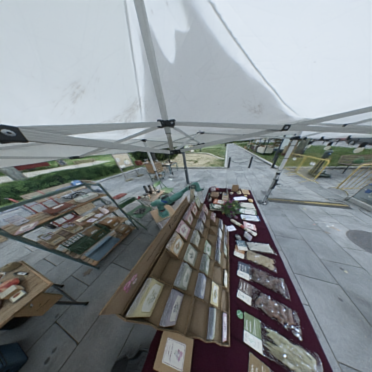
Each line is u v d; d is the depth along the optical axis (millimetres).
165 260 459
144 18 447
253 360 455
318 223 1821
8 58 500
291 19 443
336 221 1832
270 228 1799
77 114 961
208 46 673
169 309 337
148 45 493
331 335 809
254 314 575
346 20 390
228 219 1281
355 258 1282
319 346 475
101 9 520
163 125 684
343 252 1356
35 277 834
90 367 763
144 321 309
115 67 765
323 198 2501
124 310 288
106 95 914
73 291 1189
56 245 999
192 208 712
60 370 761
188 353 466
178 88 982
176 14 562
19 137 196
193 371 444
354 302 956
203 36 632
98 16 533
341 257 1304
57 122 951
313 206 2255
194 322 431
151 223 2142
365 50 466
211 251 704
